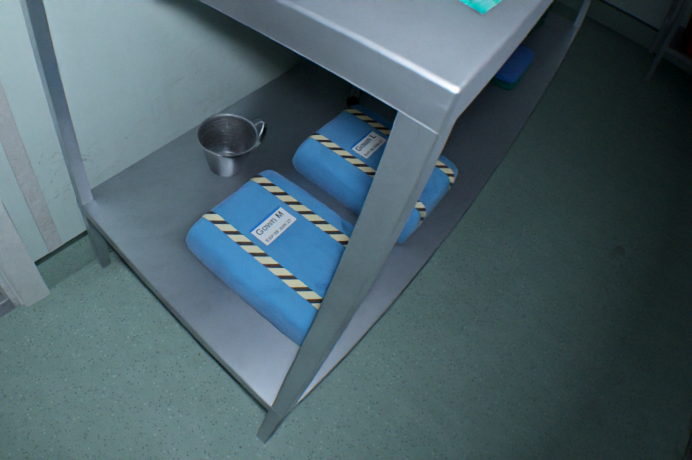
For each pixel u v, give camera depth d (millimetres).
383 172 253
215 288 766
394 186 251
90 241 1044
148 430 794
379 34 225
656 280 894
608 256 979
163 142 1035
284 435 776
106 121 883
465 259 1035
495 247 1050
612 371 752
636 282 904
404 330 918
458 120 1048
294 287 686
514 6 251
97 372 884
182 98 999
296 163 940
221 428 794
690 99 1442
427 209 799
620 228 1037
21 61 693
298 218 783
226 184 935
